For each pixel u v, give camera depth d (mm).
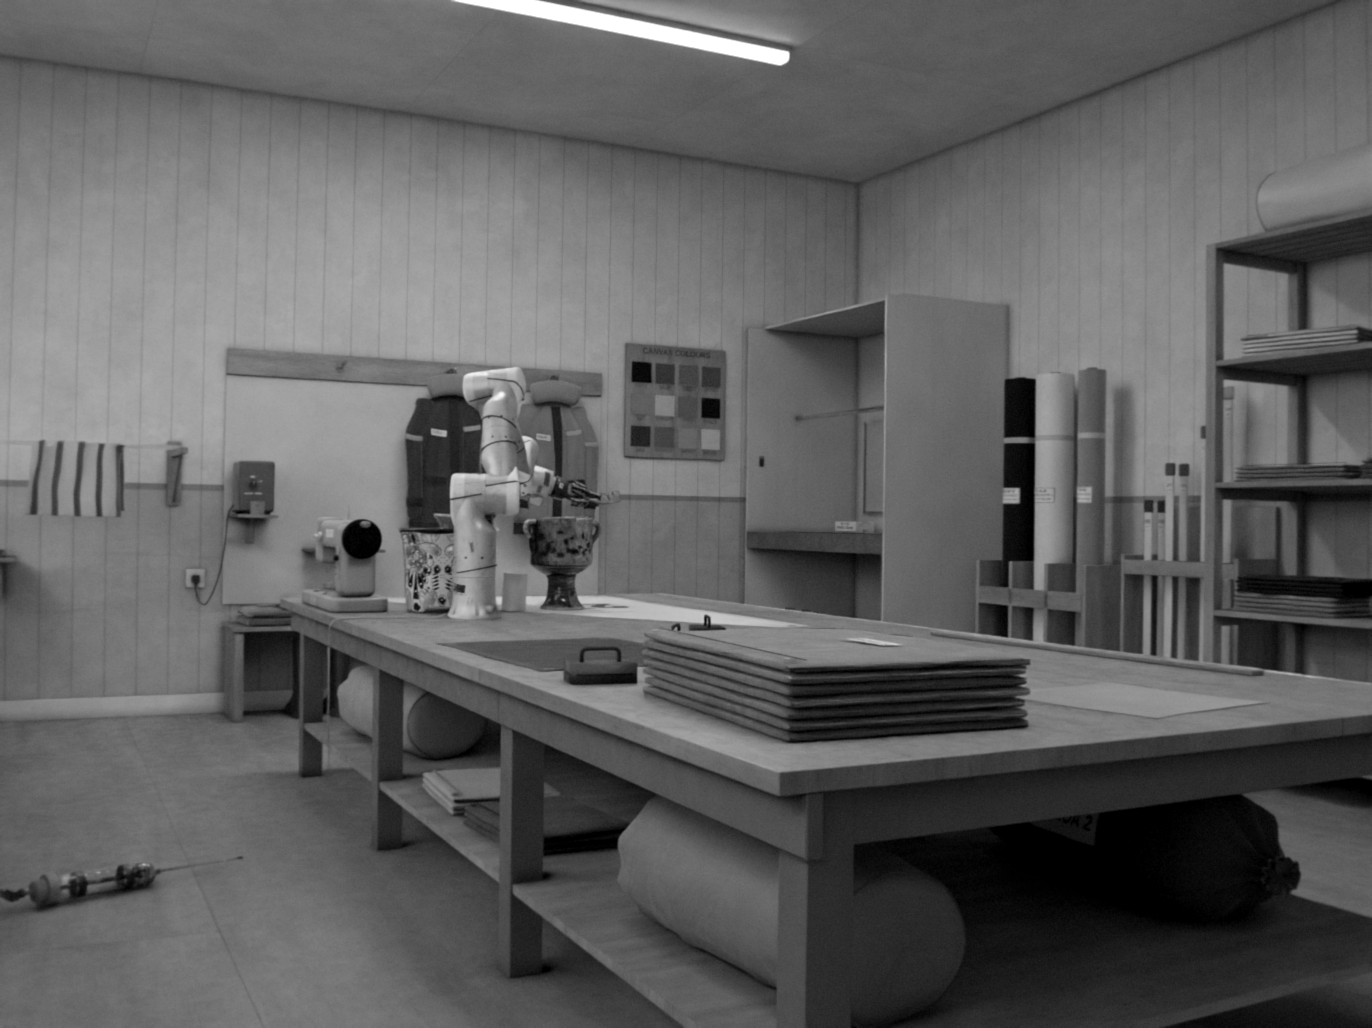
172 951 2657
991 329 6320
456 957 2670
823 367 7401
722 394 7117
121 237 5732
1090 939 2246
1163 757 1876
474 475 3809
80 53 5484
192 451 5872
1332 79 4762
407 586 3996
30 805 3945
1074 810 1796
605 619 3831
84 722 5541
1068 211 6013
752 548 7184
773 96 6012
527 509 6477
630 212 6883
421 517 6238
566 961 2660
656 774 1916
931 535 6149
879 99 6027
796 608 7315
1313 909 2420
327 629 4016
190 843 3544
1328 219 4222
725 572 7142
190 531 5868
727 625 3676
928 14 4992
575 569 4170
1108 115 5790
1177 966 2105
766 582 7225
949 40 5261
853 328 7140
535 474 4423
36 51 5454
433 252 6392
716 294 7120
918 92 5916
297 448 6081
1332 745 2053
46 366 5591
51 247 5599
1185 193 5392
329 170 6157
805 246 7386
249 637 5986
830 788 1564
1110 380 5764
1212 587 4627
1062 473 5762
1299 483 4312
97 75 5681
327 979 2522
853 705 1789
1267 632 4926
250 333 5991
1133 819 2421
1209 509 4646
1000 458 6343
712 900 2022
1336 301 4745
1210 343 4652
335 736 4229
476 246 6493
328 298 6156
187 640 5860
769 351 7237
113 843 3519
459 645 2968
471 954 2691
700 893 2049
